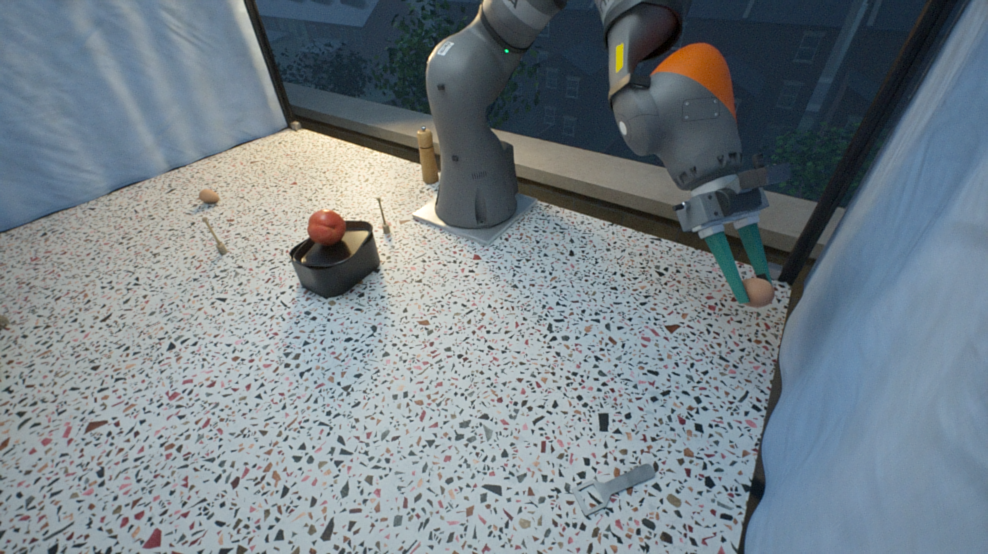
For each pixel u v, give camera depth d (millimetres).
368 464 650
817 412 512
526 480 625
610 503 597
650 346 817
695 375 762
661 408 712
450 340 841
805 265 1437
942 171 444
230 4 1464
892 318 411
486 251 1069
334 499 611
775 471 591
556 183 1793
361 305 927
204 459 663
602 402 724
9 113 1132
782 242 1409
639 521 579
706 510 587
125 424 714
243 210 1259
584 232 1124
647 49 641
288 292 966
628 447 661
